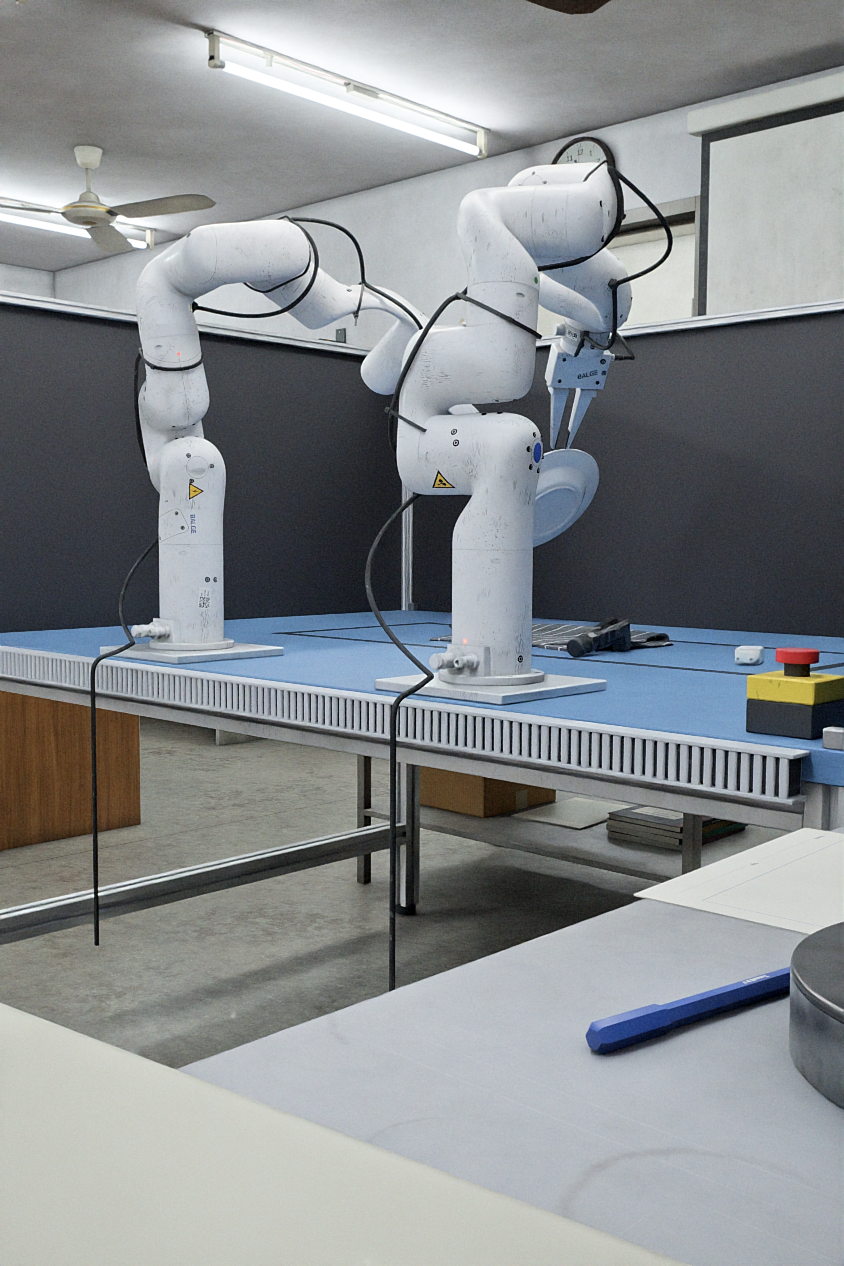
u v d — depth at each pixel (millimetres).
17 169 5213
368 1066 456
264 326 6017
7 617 2312
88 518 2423
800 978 454
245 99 4355
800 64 3995
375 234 5474
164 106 4431
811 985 446
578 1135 405
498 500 1439
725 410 2459
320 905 3136
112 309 2411
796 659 1172
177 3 3565
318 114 4508
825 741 1103
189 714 1754
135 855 3608
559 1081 445
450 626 2363
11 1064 200
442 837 3847
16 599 2323
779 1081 446
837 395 2302
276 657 1883
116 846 3710
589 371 2005
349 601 2939
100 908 2438
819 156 3930
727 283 4173
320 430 2842
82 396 2398
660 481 2569
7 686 2097
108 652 1800
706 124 4156
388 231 5419
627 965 565
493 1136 404
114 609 2477
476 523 1448
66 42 3854
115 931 2920
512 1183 374
